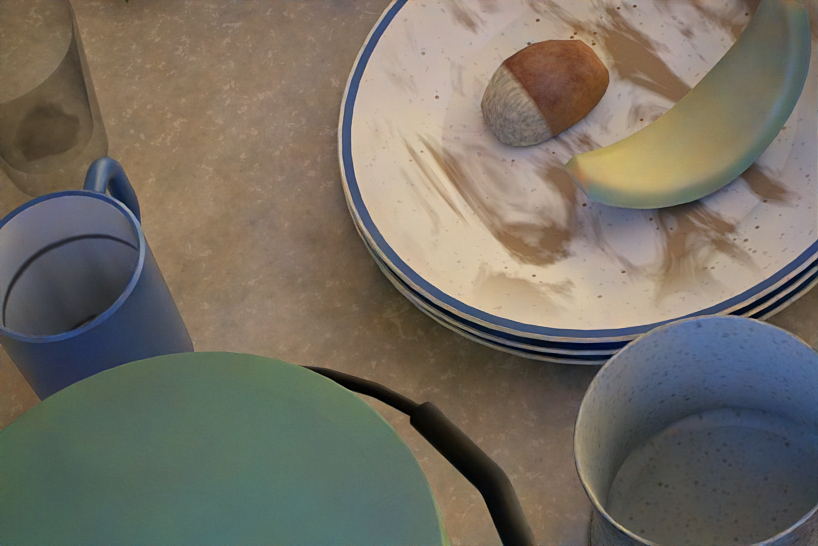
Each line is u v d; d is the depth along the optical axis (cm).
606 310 107.3
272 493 87.1
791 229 107.4
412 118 116.1
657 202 109.5
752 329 100.2
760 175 110.4
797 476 104.1
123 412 90.6
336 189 119.0
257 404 89.5
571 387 110.0
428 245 111.5
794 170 109.9
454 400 111.1
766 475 104.4
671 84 114.3
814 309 109.2
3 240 110.6
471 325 109.0
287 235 118.2
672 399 104.5
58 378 108.9
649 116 113.6
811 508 103.1
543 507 107.1
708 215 109.9
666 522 104.3
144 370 91.7
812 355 98.6
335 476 87.0
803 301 109.6
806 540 96.2
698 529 103.8
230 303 116.8
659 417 105.2
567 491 107.2
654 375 102.6
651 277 108.4
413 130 115.8
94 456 89.8
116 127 124.4
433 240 111.7
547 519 106.7
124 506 88.1
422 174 114.3
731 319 100.2
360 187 113.5
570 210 111.8
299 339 114.8
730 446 105.6
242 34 125.7
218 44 125.8
